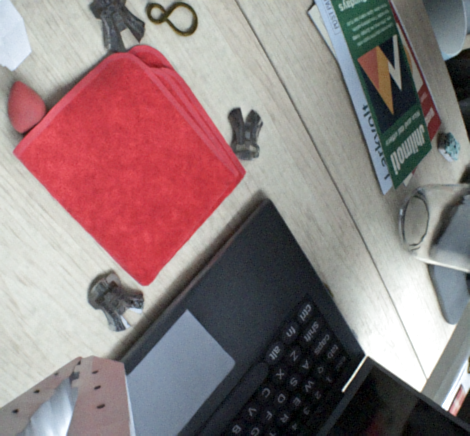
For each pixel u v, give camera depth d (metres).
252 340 0.245
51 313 0.186
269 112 0.248
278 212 0.247
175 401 0.218
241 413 0.245
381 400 0.272
